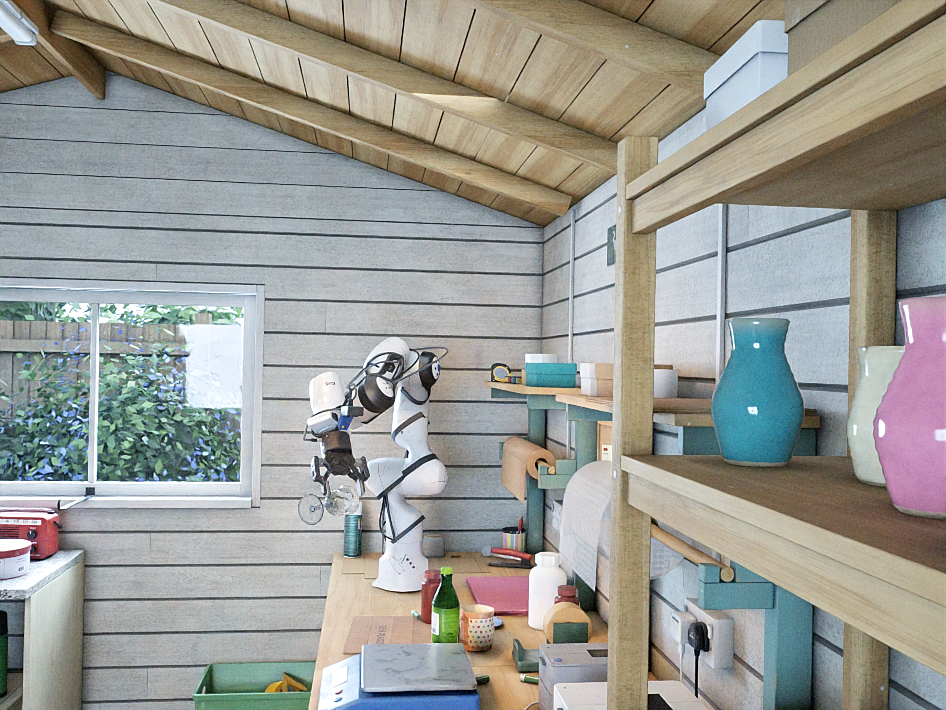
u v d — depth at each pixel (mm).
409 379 2661
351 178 3231
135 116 3140
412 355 2667
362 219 3235
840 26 708
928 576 474
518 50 1775
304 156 3211
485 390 3289
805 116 635
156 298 3182
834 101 596
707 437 1258
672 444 1881
